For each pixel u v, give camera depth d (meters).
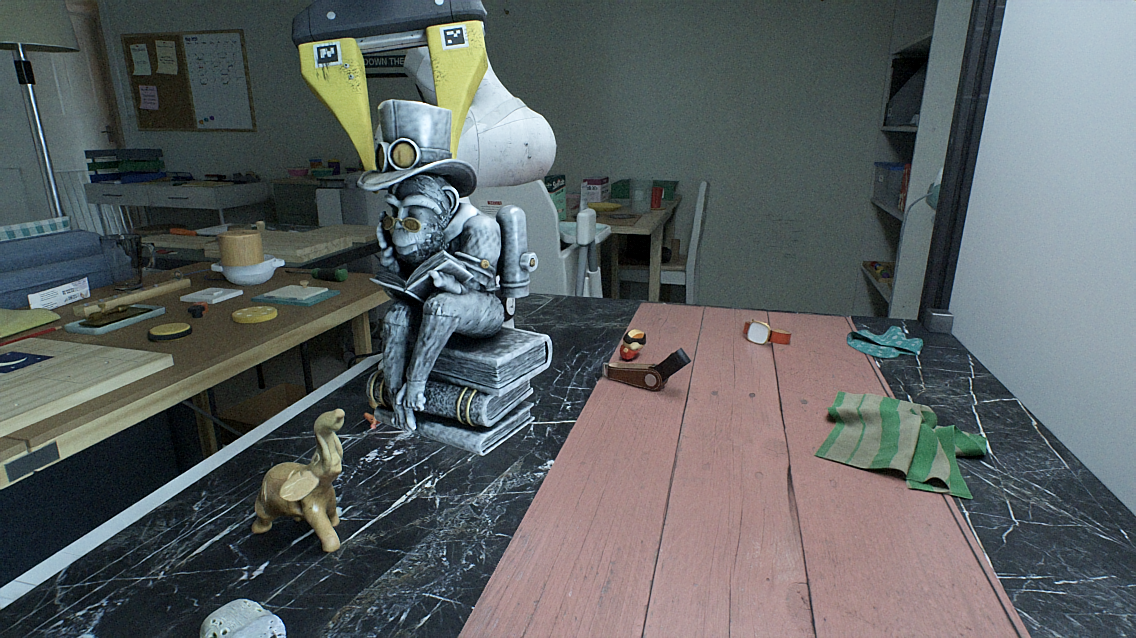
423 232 0.396
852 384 0.932
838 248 3.304
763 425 0.804
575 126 3.482
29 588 0.526
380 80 3.705
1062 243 0.800
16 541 1.362
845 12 2.995
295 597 0.513
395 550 0.569
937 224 1.173
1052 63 0.863
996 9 1.038
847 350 1.071
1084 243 0.750
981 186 1.077
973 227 1.098
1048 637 0.475
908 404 0.857
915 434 0.717
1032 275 0.872
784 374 0.968
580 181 3.562
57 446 0.801
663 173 3.429
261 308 1.271
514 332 0.438
